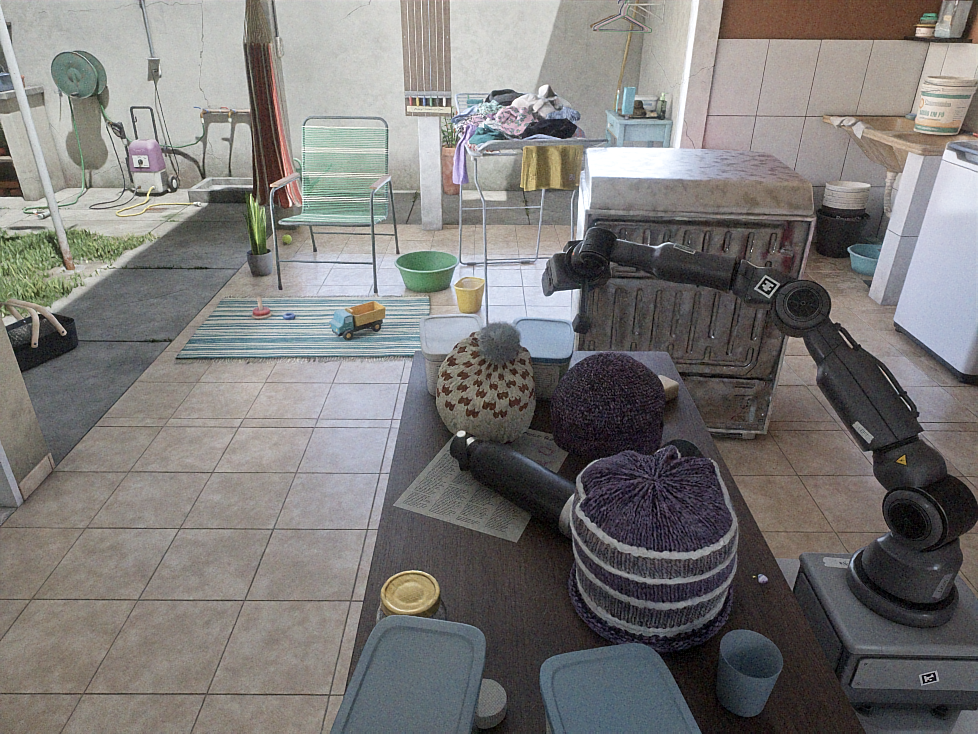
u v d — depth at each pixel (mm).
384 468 2492
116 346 3361
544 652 848
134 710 1636
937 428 2751
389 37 5644
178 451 2579
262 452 2577
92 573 2027
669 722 654
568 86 5815
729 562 827
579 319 1117
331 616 1890
